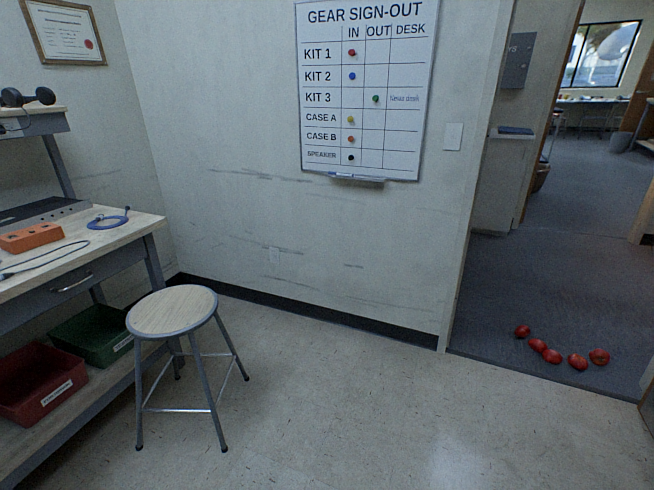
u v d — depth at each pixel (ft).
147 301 4.699
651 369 5.607
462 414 5.346
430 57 4.587
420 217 5.584
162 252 7.958
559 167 18.348
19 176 5.254
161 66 6.304
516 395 5.653
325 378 5.976
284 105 5.693
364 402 5.542
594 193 14.526
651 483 4.519
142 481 4.558
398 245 5.945
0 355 5.421
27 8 5.031
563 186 15.444
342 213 6.110
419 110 4.898
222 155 6.600
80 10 5.655
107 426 5.261
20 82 5.101
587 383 5.873
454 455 4.793
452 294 5.891
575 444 4.944
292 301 7.483
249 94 5.856
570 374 6.039
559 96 27.326
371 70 4.926
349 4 4.700
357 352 6.515
